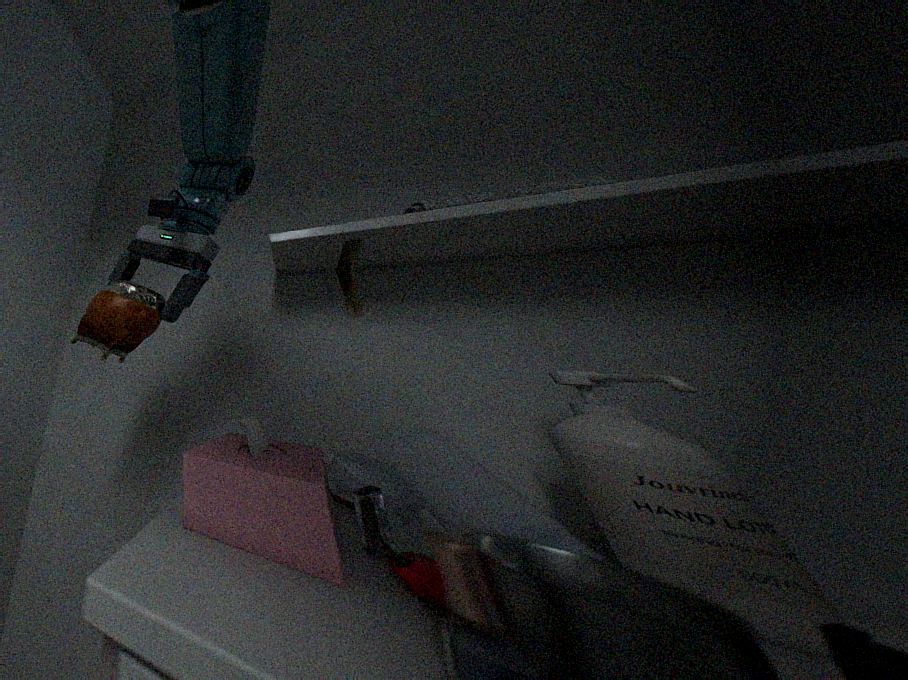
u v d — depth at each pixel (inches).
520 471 12.67
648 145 15.78
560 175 16.95
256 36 8.81
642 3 19.27
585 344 13.51
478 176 18.92
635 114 16.67
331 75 29.58
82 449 22.78
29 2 33.96
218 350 21.48
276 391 18.46
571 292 14.51
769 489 10.07
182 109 10.98
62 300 30.07
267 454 12.57
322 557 7.97
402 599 7.33
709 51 16.47
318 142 26.30
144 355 24.20
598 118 17.40
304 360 18.56
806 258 11.88
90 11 38.72
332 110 27.32
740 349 11.60
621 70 18.02
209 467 10.31
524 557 6.96
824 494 9.63
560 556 6.76
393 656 5.68
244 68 9.16
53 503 21.80
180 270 26.70
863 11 14.42
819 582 9.06
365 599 7.21
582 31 20.20
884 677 4.22
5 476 21.25
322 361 18.07
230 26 8.18
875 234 11.42
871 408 9.92
